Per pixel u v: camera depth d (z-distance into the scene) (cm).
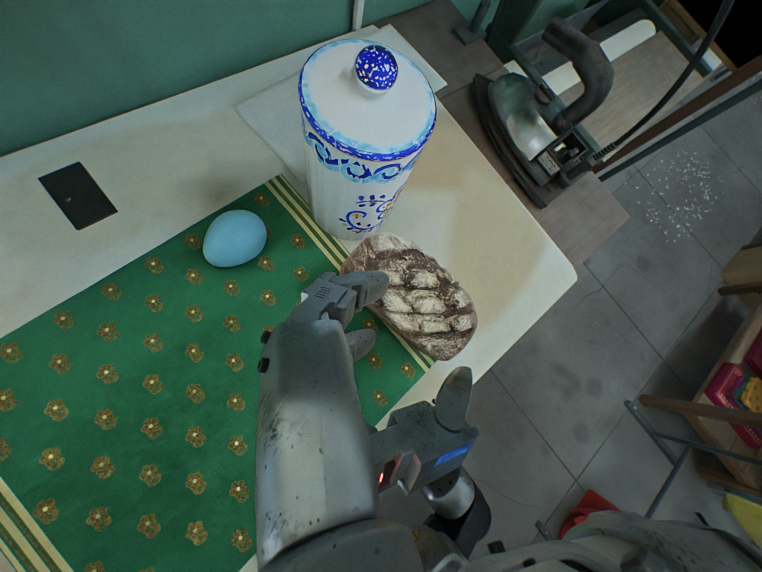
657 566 7.5
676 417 141.5
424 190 40.8
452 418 12.1
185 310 30.6
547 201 47.3
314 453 7.9
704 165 192.5
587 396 133.7
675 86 32.6
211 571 26.3
